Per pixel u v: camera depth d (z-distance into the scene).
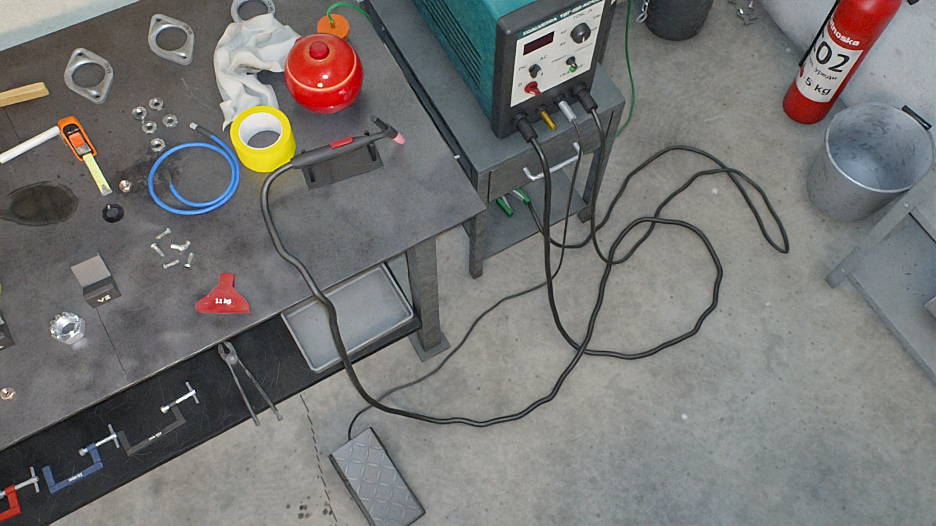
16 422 1.583
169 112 1.838
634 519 2.400
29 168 1.779
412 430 2.478
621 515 2.403
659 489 2.432
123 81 1.864
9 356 1.629
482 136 2.138
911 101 2.689
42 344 1.639
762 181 2.818
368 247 1.729
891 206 2.792
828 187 2.658
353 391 2.518
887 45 2.674
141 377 1.618
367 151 1.811
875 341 2.617
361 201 1.769
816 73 2.703
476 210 1.767
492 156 2.117
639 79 2.961
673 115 2.908
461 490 2.417
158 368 1.625
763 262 2.707
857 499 2.439
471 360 2.562
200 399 2.272
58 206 1.748
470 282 2.659
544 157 2.038
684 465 2.460
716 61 2.994
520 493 2.418
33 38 1.990
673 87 2.951
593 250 2.710
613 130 2.294
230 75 1.824
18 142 1.801
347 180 1.787
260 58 1.858
